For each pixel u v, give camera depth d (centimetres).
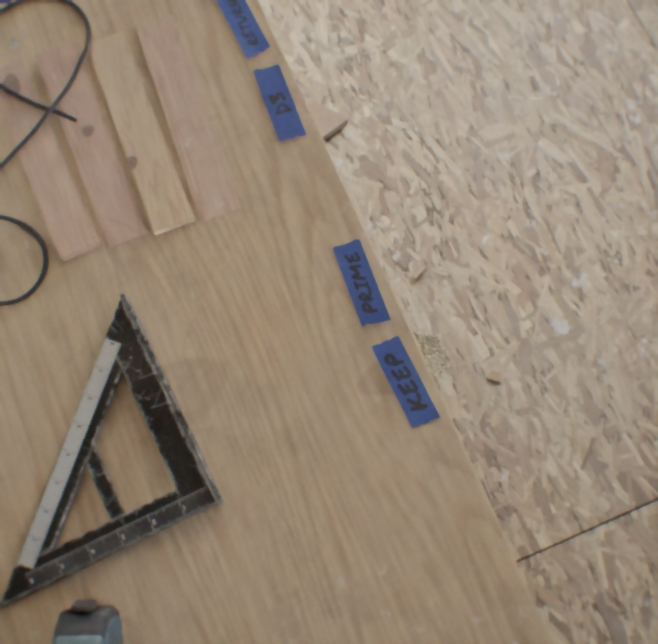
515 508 164.8
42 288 90.5
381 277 90.8
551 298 175.2
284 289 90.5
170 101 95.5
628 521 164.0
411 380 87.8
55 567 82.7
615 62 189.0
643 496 165.2
